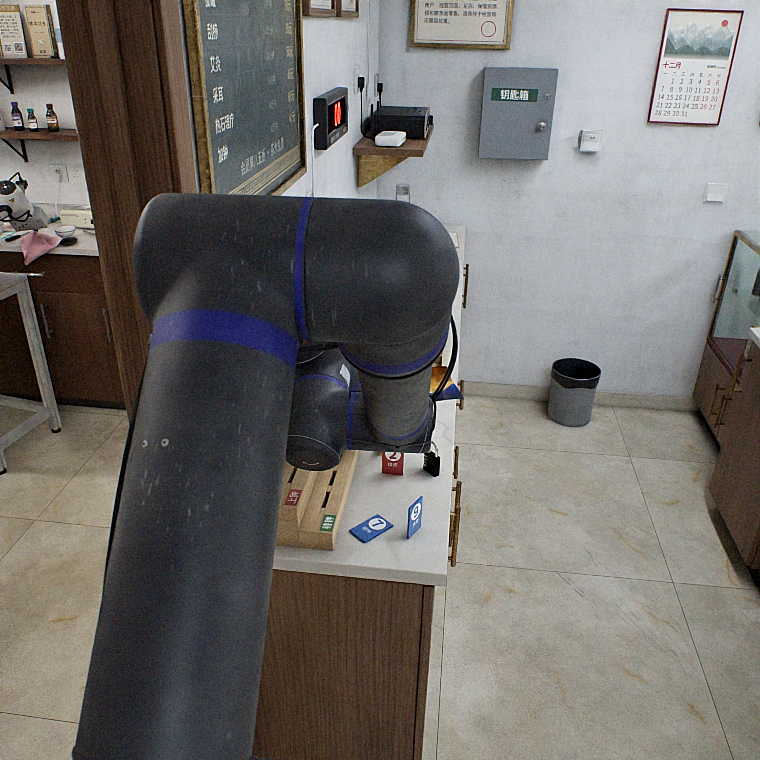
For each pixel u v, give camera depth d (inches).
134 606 19.39
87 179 37.91
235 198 24.29
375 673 52.05
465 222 125.87
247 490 21.14
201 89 38.52
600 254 125.57
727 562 99.07
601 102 113.83
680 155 116.11
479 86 114.98
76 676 79.97
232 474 20.94
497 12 109.21
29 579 93.59
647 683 80.57
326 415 45.21
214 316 22.27
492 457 122.09
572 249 125.78
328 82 76.01
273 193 54.60
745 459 96.01
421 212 24.03
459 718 76.17
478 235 126.69
